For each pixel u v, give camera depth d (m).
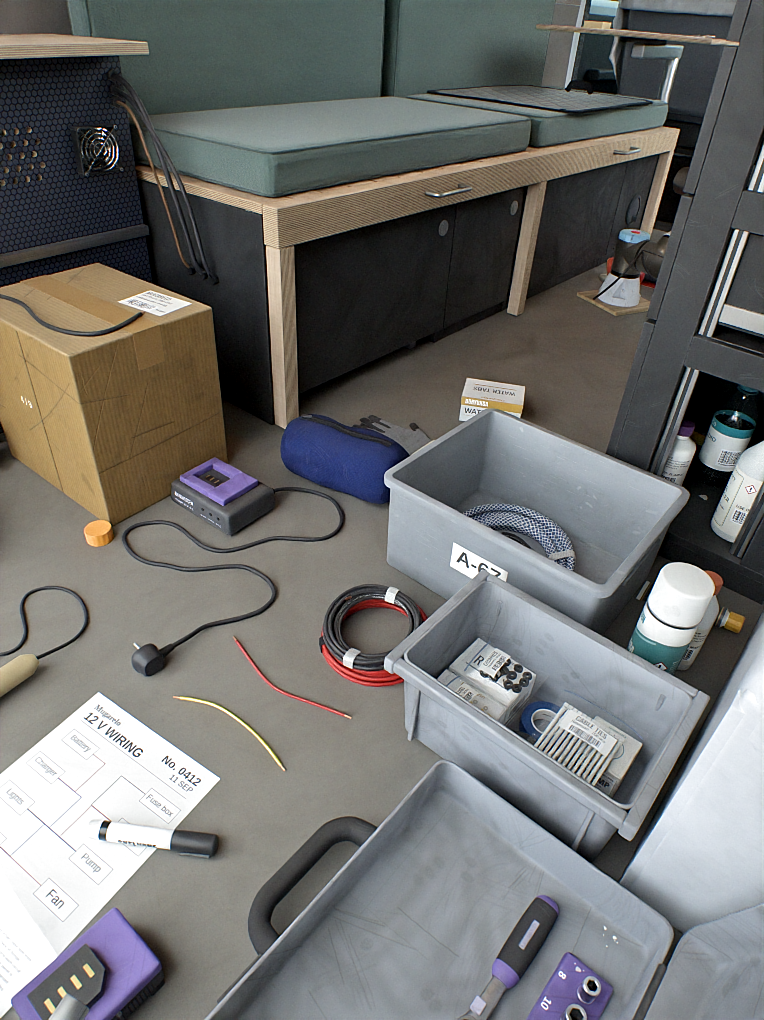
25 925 0.626
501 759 0.703
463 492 1.186
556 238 2.002
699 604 0.748
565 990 0.593
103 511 1.090
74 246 1.231
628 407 1.022
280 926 0.640
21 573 1.008
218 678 0.872
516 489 1.176
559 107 1.811
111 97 1.178
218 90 1.508
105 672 0.870
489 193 1.557
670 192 2.915
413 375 1.606
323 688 0.868
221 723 0.819
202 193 1.209
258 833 0.712
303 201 1.147
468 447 1.125
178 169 1.263
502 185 1.584
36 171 1.138
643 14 2.594
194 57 1.430
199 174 1.229
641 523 1.040
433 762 0.790
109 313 1.038
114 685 0.855
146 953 0.574
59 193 1.184
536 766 0.644
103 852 0.686
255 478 1.235
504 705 0.799
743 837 0.545
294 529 1.123
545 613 0.802
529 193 1.745
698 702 0.706
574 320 1.949
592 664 0.785
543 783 0.673
